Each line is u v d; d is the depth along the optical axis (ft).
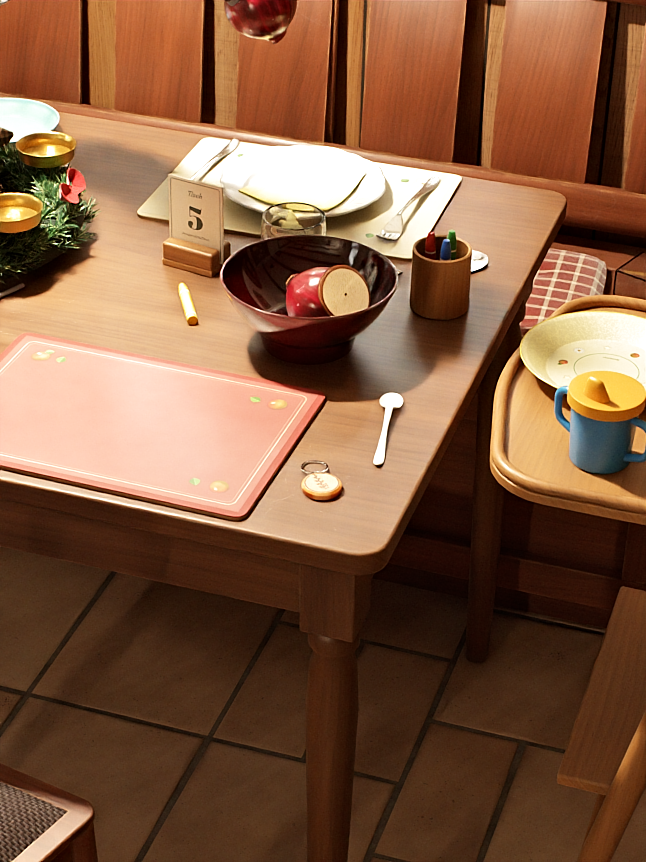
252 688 9.163
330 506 6.174
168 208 7.905
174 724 8.936
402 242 7.700
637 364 6.933
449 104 9.697
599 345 7.041
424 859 8.250
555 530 9.270
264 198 7.929
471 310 7.282
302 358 6.892
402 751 8.818
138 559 6.434
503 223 7.905
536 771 8.729
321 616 6.278
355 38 9.892
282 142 10.038
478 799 8.566
